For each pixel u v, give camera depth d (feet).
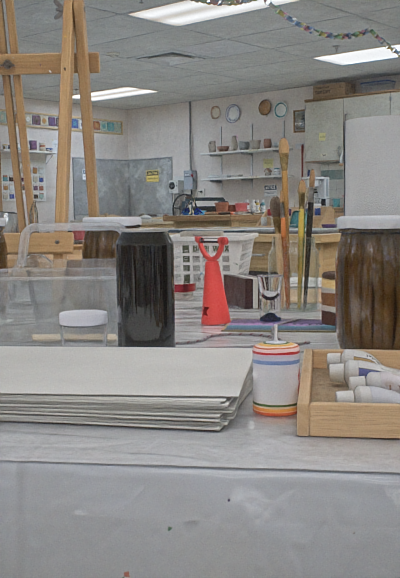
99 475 1.859
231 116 34.003
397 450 1.926
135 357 2.732
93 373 2.471
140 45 23.287
